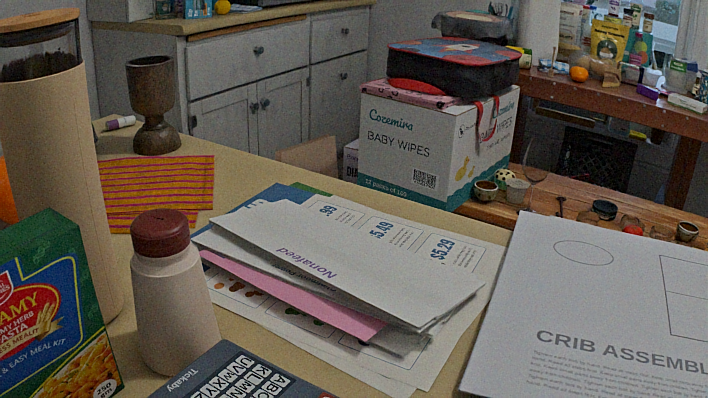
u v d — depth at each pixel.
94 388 0.300
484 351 0.362
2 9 1.596
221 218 0.500
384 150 1.539
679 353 0.348
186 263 0.323
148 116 0.681
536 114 2.514
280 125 2.375
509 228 1.517
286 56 2.263
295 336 0.389
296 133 2.500
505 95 1.604
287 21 2.211
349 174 2.487
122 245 0.487
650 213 1.566
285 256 0.441
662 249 0.490
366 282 0.416
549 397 0.319
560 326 0.386
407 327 0.386
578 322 0.389
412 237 0.527
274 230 0.488
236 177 0.638
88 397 0.296
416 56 1.457
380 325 0.387
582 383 0.329
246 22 1.961
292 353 0.373
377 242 0.495
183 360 0.337
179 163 0.657
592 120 2.373
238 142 2.158
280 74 2.284
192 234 0.512
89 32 1.989
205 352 0.316
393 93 1.449
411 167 1.501
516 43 1.973
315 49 2.433
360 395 0.340
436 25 2.663
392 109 1.472
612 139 2.092
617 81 1.746
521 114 2.147
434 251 0.505
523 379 0.336
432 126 1.412
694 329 0.373
